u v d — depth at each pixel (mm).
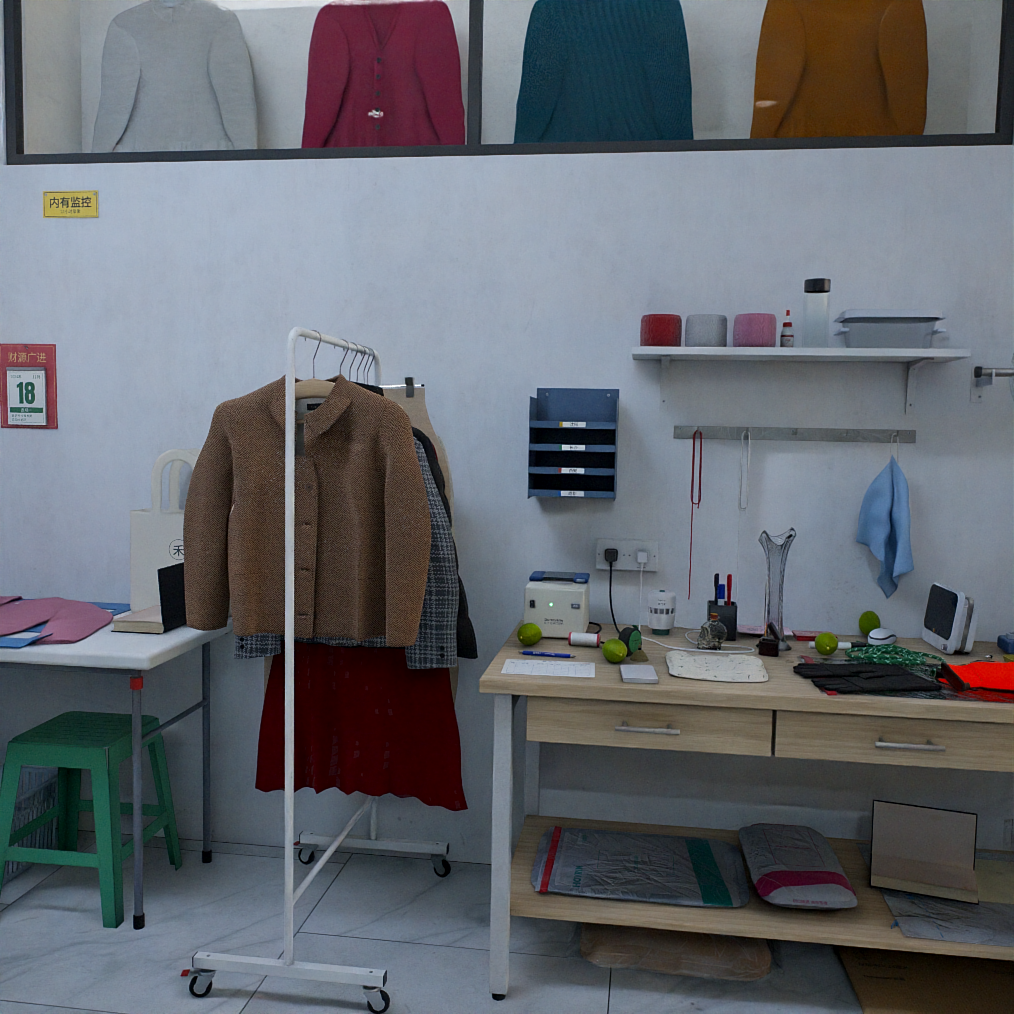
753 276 2670
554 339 2759
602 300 2732
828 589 2704
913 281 2612
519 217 2748
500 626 2844
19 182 2953
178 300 2909
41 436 3004
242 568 2194
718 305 2689
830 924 2184
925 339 2619
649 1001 2217
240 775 2995
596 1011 2174
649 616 2631
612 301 2729
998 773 2676
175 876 2784
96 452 2983
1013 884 2393
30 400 2986
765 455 2701
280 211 2844
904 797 2716
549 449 2619
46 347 2974
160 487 2801
